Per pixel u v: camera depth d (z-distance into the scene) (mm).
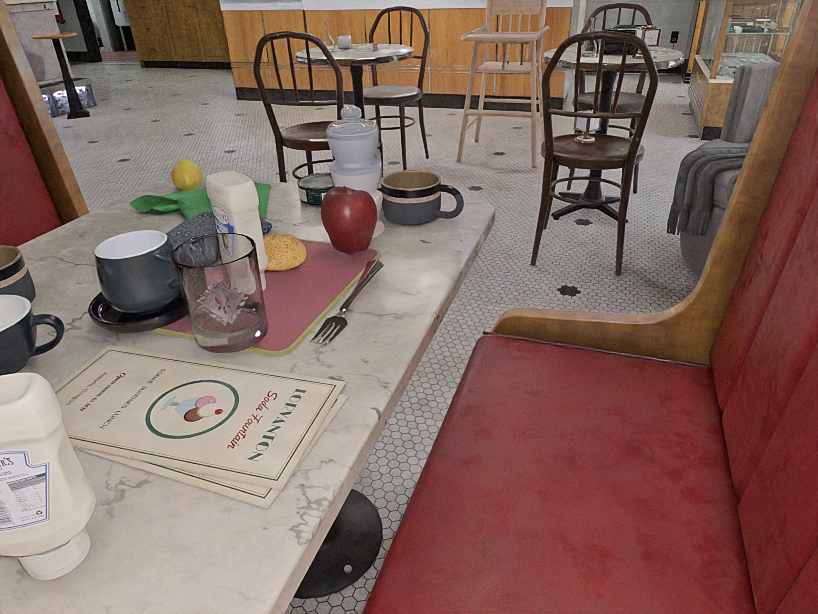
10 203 1291
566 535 749
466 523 770
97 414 542
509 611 664
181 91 6301
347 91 5364
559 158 2242
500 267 2437
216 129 4730
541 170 3545
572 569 707
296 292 732
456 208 903
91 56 8605
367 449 516
